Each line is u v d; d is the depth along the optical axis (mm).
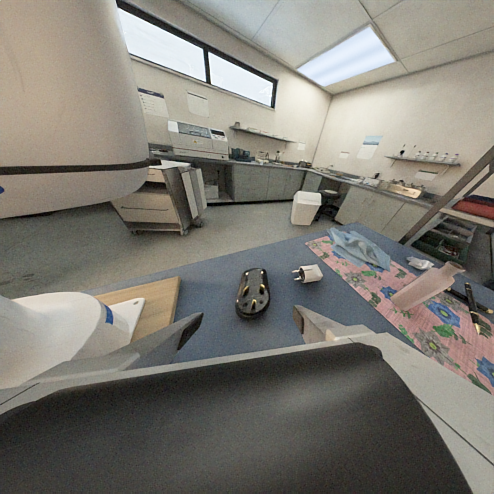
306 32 1364
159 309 184
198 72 3632
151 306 185
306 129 2696
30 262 916
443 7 975
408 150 1803
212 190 2061
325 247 393
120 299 187
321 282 281
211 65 3674
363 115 2180
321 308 232
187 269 258
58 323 111
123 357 52
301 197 1802
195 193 1280
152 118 1618
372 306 251
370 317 232
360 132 2260
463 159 1451
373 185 1840
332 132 2691
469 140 1400
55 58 51
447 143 1522
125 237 1254
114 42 58
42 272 872
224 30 1508
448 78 1444
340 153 2623
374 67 1660
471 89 1342
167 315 179
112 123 69
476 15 987
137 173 92
